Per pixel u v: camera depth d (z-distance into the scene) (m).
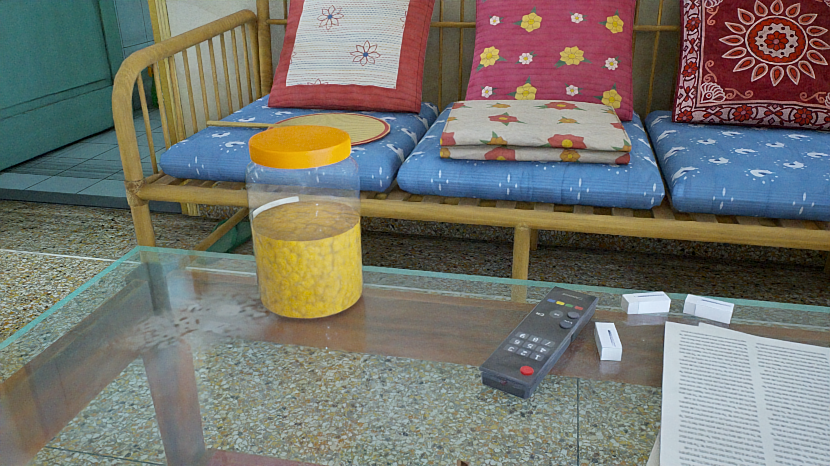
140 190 1.289
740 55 1.359
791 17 1.365
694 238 1.103
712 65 1.374
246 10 1.678
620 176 1.133
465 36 1.690
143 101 1.302
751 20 1.381
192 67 1.876
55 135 2.684
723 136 1.311
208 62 1.860
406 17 1.533
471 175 1.178
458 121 1.231
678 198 1.117
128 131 1.248
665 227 1.106
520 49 1.453
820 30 1.354
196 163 1.280
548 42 1.456
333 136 0.647
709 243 1.759
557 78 1.414
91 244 1.879
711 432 0.499
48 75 2.625
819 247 1.066
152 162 1.351
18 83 2.491
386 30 1.517
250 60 1.832
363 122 1.407
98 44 2.876
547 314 0.642
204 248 1.560
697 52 1.400
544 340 0.601
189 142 1.307
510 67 1.443
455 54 1.712
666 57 1.612
